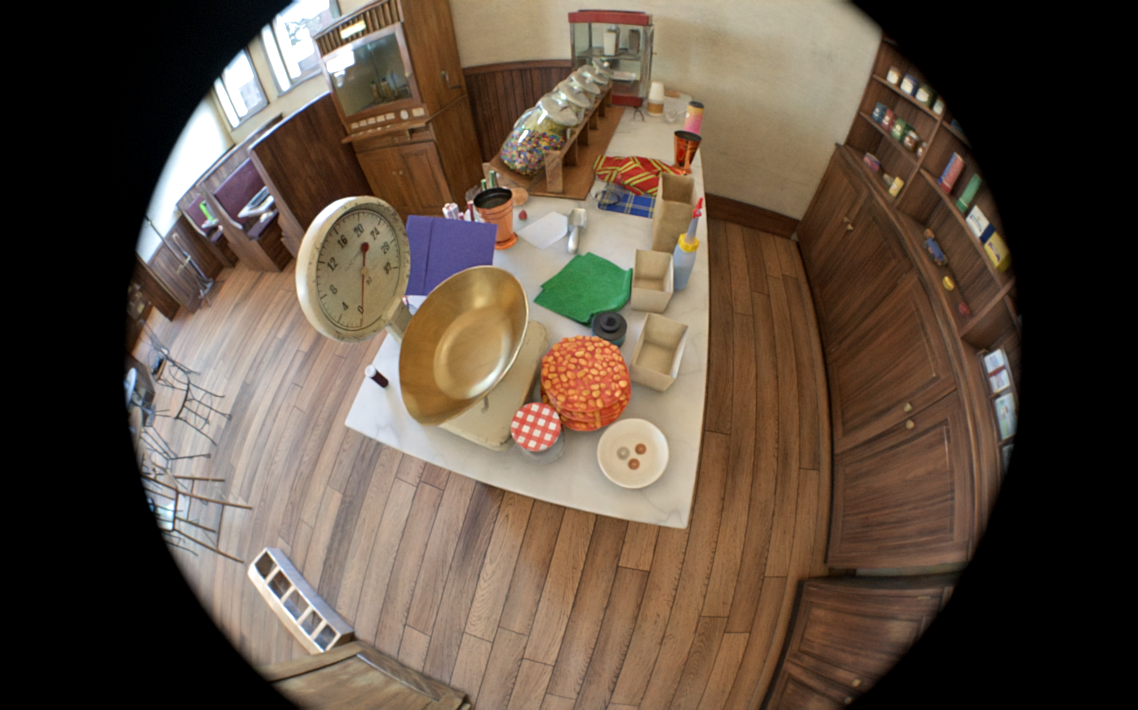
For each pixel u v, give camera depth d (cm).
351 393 155.0
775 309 172.9
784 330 165.4
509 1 107.2
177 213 145.9
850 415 114.0
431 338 46.3
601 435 51.7
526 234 76.0
